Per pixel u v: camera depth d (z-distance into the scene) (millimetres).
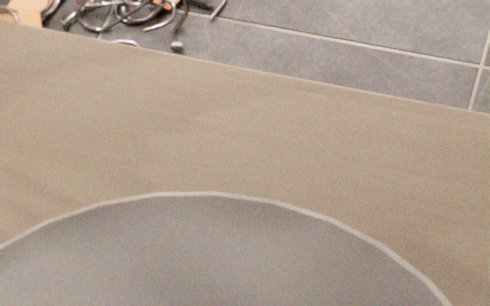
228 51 1673
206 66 233
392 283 144
